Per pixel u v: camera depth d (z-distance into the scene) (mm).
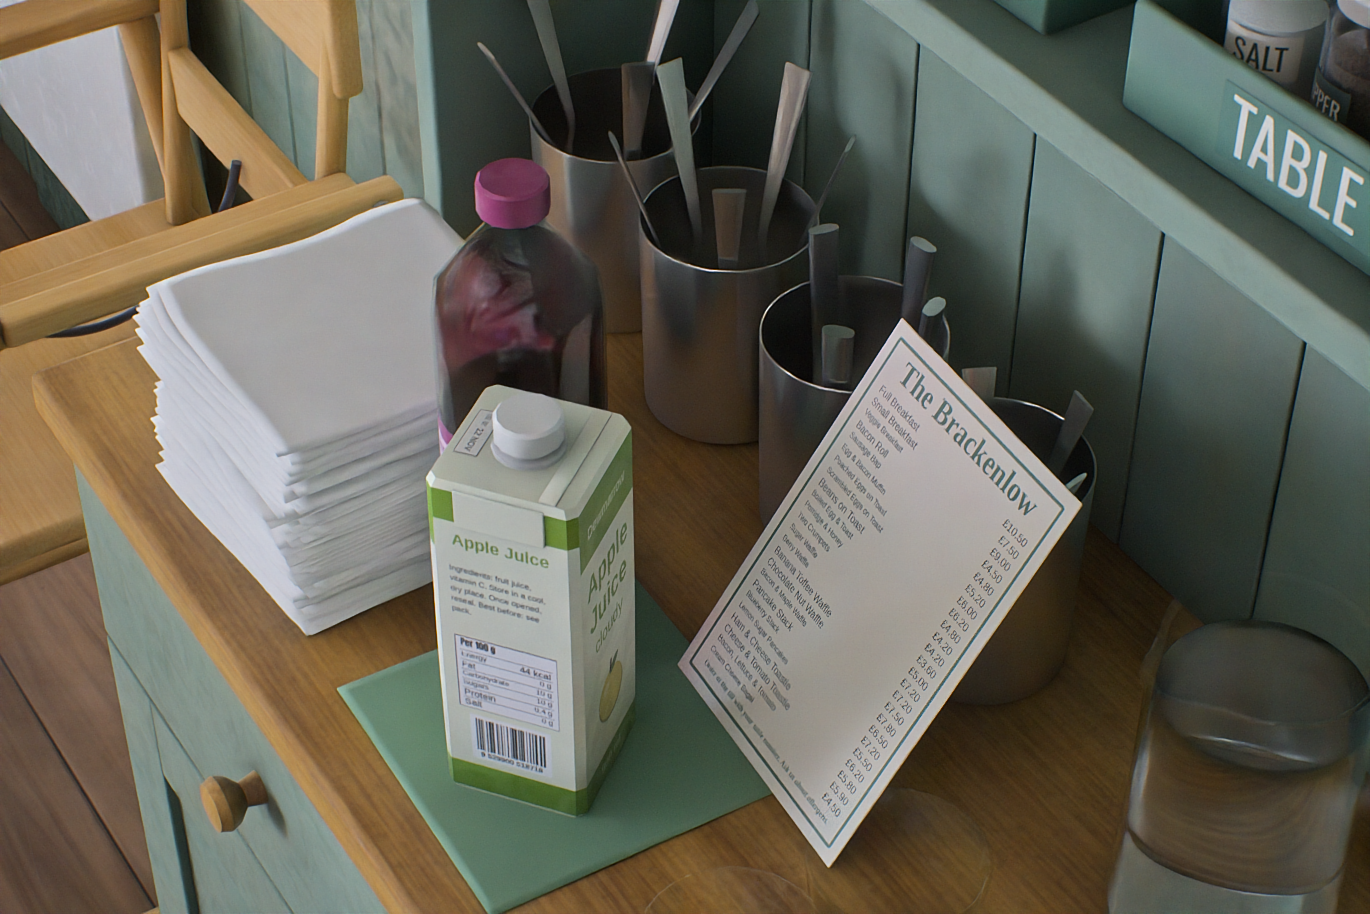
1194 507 1313
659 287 1394
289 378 1310
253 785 1401
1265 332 1215
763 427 1352
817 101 1490
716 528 1397
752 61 1538
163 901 1759
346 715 1294
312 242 1395
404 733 1284
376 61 2101
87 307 1736
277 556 1321
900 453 1233
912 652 1206
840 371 1288
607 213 1462
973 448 1201
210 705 1443
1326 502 1221
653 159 1444
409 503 1328
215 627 1340
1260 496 1263
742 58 1547
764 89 1538
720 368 1409
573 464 1139
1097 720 1294
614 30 1525
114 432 1453
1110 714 1297
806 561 1266
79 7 2046
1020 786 1261
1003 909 1205
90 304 1736
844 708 1231
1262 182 927
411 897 1208
